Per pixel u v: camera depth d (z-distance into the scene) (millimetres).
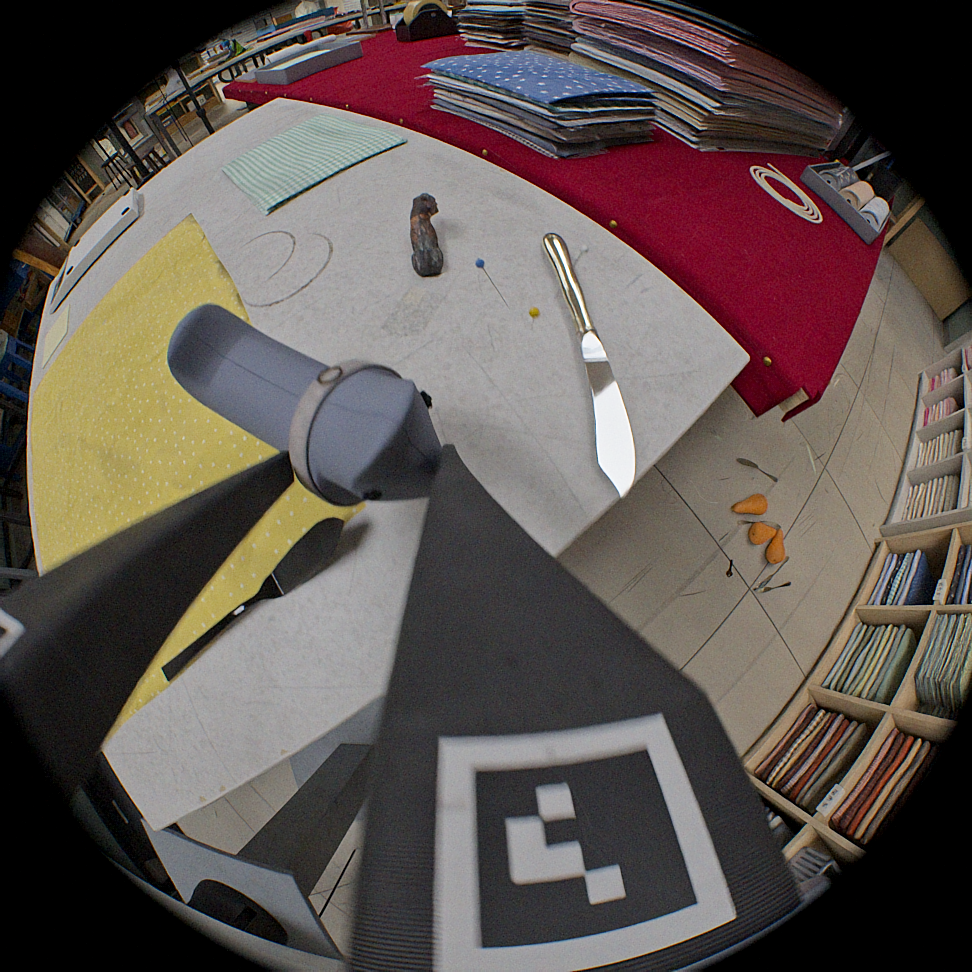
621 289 196
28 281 1110
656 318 191
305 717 146
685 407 178
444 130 248
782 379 186
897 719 371
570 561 904
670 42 153
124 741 133
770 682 800
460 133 243
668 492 937
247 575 161
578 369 183
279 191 224
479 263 122
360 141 240
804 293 199
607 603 878
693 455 959
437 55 347
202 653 151
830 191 226
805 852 324
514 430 176
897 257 1301
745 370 211
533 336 187
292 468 115
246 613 157
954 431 668
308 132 263
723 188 229
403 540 165
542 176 225
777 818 471
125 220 246
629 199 215
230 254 216
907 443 964
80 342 212
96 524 168
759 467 949
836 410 996
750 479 941
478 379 182
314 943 182
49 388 201
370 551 164
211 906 154
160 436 180
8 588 696
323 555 151
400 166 233
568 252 193
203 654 152
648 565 896
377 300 195
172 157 1447
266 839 349
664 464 955
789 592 860
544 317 190
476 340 187
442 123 251
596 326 189
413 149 241
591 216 224
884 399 1013
